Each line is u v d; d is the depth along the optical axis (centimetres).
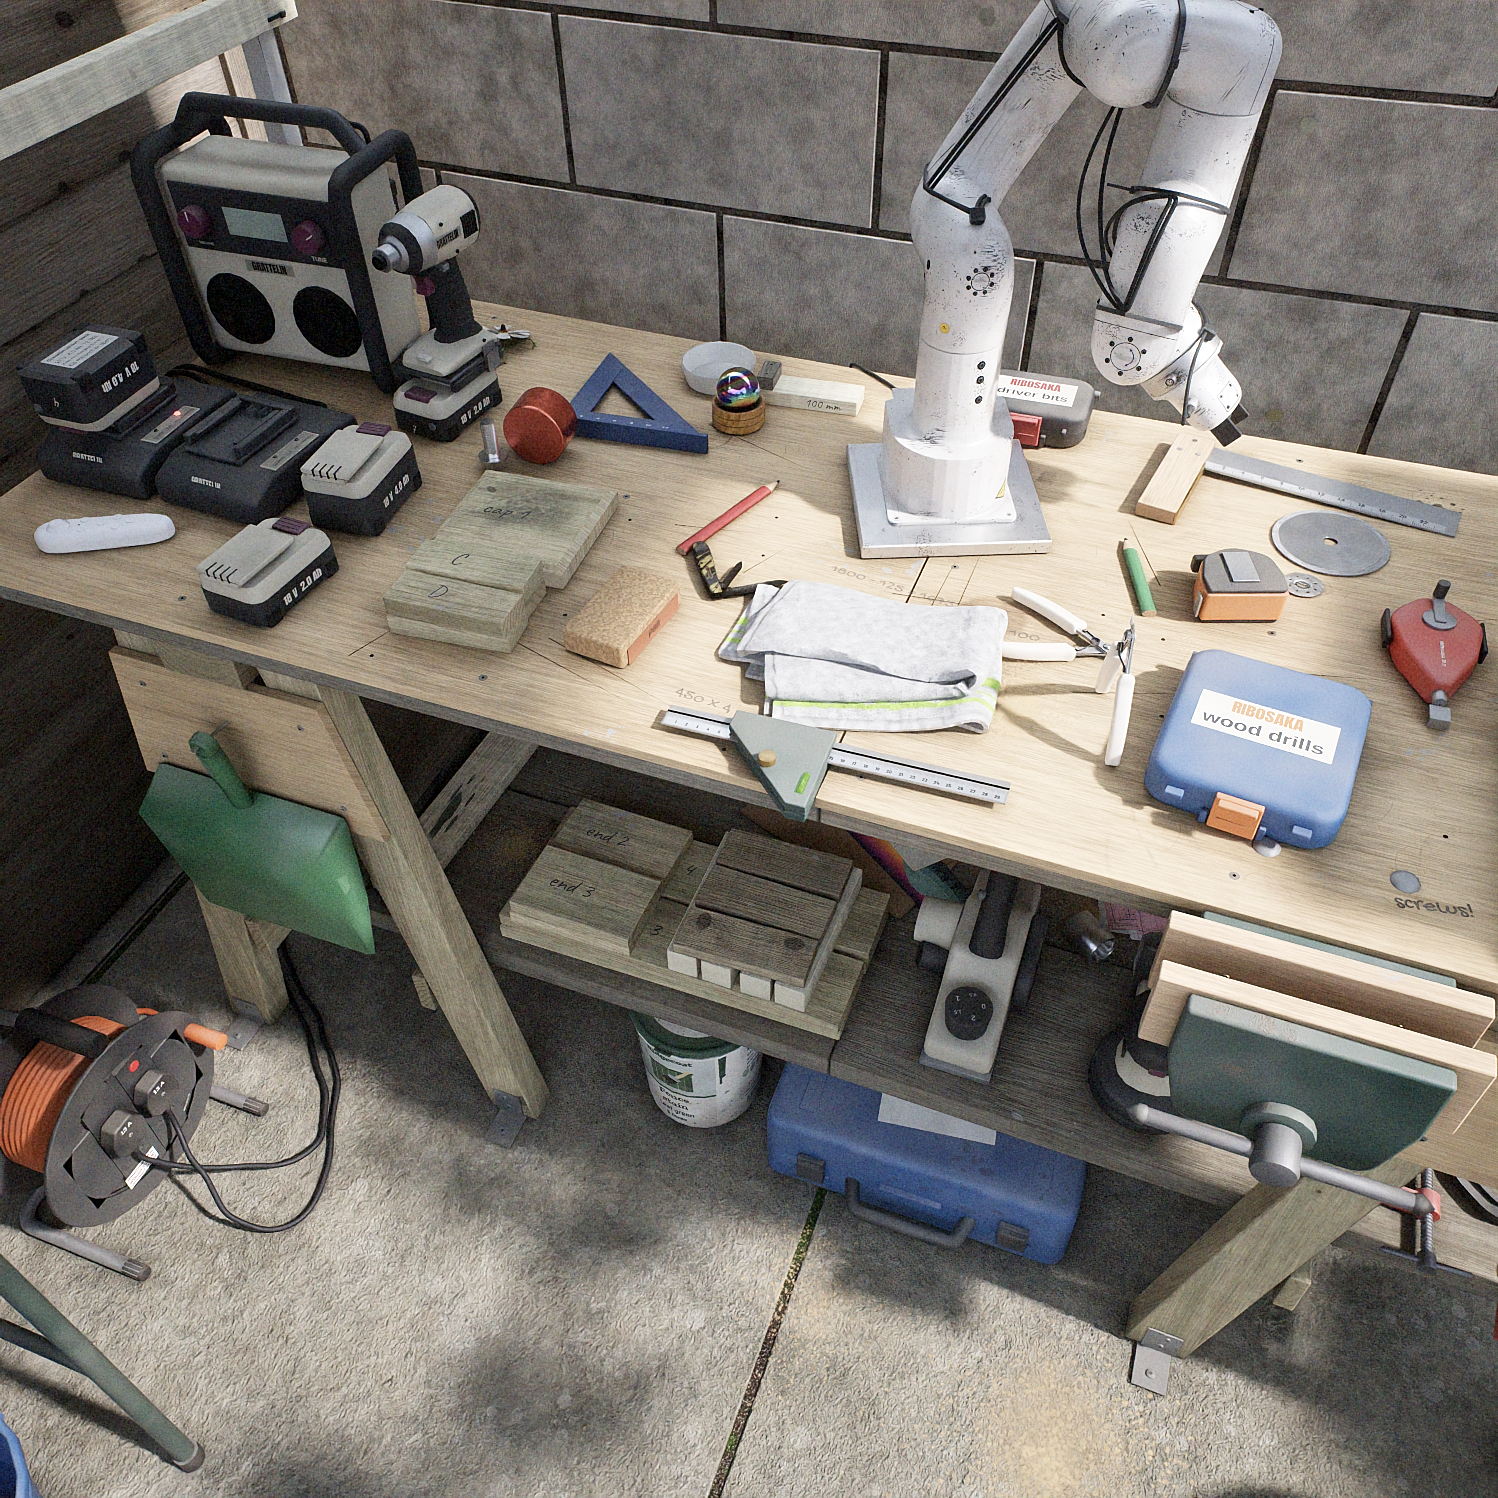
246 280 146.6
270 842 138.8
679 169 176.5
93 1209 159.1
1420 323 155.8
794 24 158.7
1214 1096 96.4
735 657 116.7
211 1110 181.1
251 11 153.5
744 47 162.7
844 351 185.8
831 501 135.3
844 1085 166.8
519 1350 157.6
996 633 113.6
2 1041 155.1
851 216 172.1
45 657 179.7
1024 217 164.1
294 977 195.9
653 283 189.8
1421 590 123.2
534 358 157.7
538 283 197.1
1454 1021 91.5
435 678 116.2
